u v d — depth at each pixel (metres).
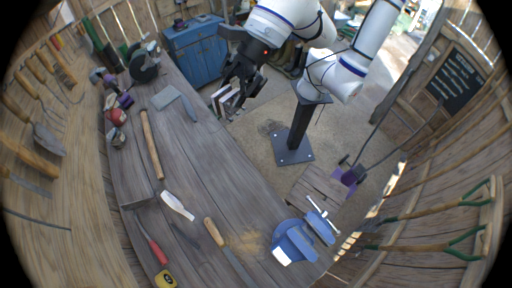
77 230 0.247
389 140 1.704
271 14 0.246
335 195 0.917
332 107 1.928
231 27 0.242
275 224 0.525
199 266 0.451
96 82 0.738
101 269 0.245
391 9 0.361
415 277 0.356
